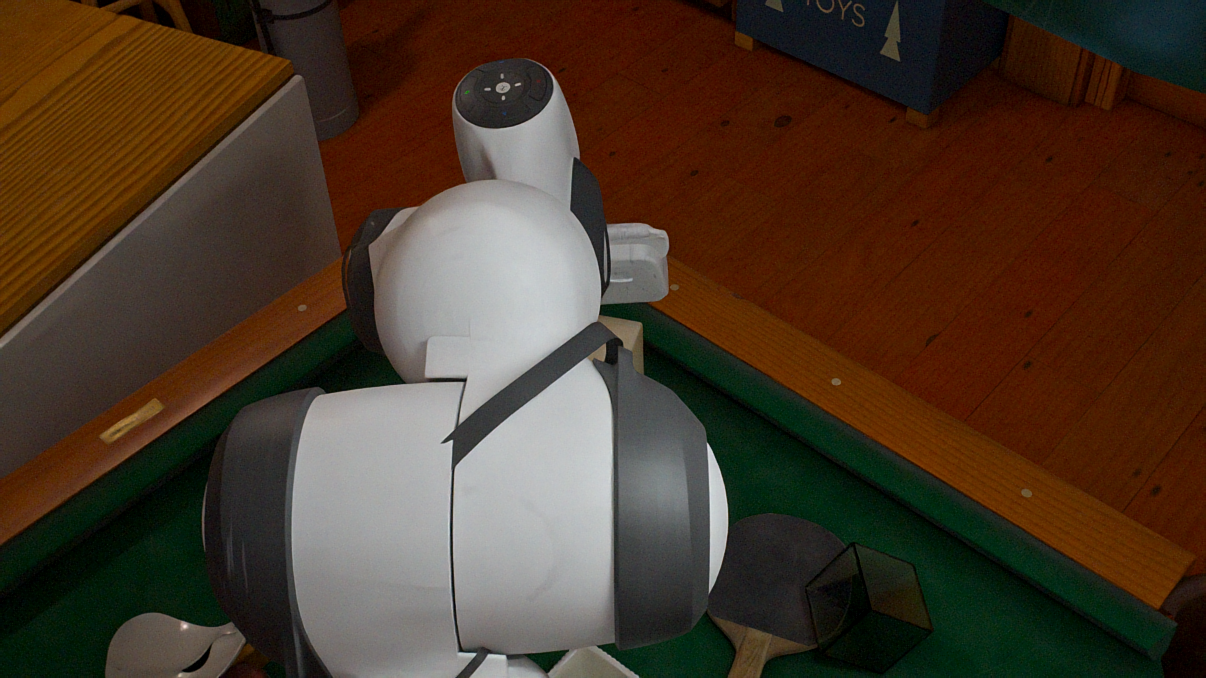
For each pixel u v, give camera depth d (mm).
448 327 565
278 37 3080
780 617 1307
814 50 3334
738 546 1374
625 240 1070
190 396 1503
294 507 511
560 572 510
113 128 1938
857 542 1386
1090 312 2745
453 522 506
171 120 1948
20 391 1695
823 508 1420
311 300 1612
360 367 1595
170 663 1295
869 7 3143
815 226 2972
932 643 1297
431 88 3418
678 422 535
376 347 741
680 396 1544
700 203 3044
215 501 518
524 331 568
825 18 3255
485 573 508
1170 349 2661
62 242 1754
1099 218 2959
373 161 3201
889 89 3230
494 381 550
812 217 2995
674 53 3497
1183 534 2336
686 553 513
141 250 1830
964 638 1300
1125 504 2388
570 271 588
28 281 1700
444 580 507
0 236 1767
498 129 884
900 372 2642
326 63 3156
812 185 3078
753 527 1393
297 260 2182
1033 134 3190
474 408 531
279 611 516
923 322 2740
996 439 2507
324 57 3143
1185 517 2362
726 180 3102
